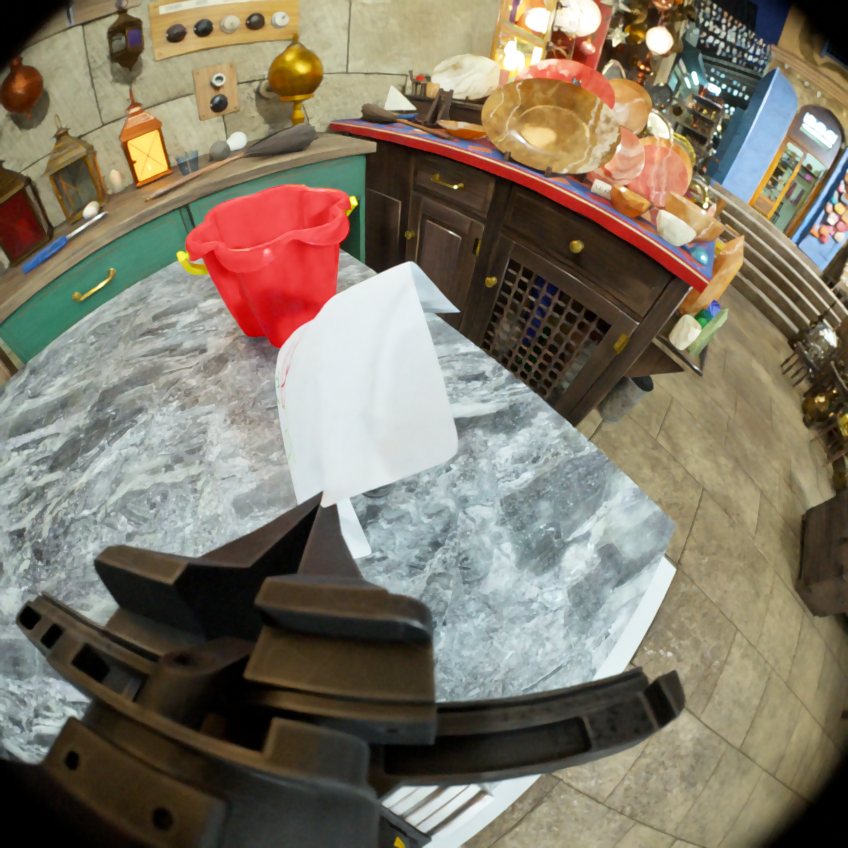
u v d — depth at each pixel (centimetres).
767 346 222.0
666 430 134.0
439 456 8.6
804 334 221.9
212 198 53.6
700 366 67.4
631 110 67.5
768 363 201.5
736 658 72.3
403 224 104.8
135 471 28.0
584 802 47.4
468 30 80.1
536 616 26.0
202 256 25.7
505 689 21.9
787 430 153.9
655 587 28.0
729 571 95.2
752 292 274.7
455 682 22.2
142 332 39.4
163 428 31.5
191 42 35.2
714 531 105.9
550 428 37.9
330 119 88.2
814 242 320.4
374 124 82.6
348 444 10.7
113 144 43.1
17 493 21.5
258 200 33.1
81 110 28.1
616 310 68.9
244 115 66.8
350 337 12.2
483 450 35.3
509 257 83.5
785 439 147.8
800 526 108.9
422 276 15.5
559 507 32.4
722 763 44.4
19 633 12.7
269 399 35.6
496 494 32.6
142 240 47.0
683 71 387.0
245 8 35.2
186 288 45.9
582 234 63.6
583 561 29.2
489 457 34.9
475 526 30.5
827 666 54.6
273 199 35.0
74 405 30.7
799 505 117.3
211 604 5.1
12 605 14.0
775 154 294.3
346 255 53.9
